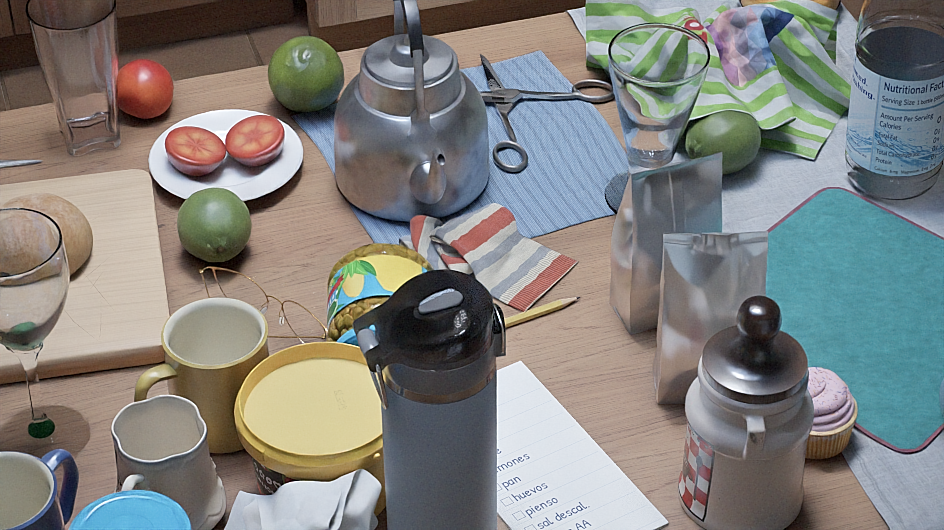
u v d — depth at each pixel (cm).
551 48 209.0
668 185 170.1
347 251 185.4
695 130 190.2
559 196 190.9
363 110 184.2
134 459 152.8
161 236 187.0
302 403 158.9
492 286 180.9
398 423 144.4
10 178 193.5
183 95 203.2
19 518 157.3
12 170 194.4
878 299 179.7
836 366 173.4
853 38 209.4
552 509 161.4
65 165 194.9
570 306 179.7
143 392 160.9
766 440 153.3
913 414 169.1
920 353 174.6
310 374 161.3
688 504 160.8
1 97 333.2
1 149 196.8
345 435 156.3
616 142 197.0
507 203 190.2
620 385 172.3
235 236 180.8
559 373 173.4
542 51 208.6
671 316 164.6
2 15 325.3
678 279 163.5
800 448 156.1
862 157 187.7
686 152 195.9
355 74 205.8
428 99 182.5
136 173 190.4
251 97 202.9
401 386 141.9
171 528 146.4
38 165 194.9
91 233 181.0
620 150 196.0
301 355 162.3
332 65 196.6
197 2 334.2
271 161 193.1
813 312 178.4
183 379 161.7
